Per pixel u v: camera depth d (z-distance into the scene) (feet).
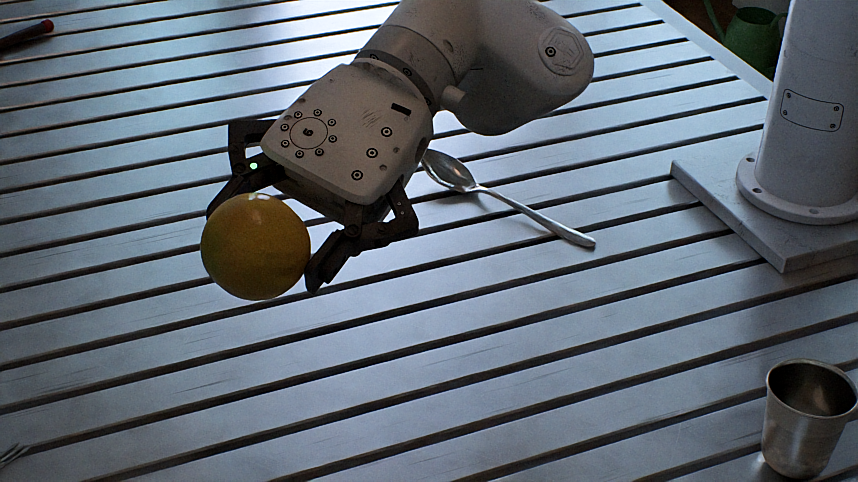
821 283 3.949
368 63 3.334
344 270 3.861
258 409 3.369
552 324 3.708
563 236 4.045
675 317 3.762
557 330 3.688
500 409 3.415
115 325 3.607
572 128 4.586
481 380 3.541
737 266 4.001
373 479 3.192
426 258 3.929
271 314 3.680
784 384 3.282
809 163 4.021
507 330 3.723
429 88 3.338
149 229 3.976
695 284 3.893
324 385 3.455
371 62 3.312
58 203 4.062
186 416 3.335
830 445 3.174
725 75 4.960
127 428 3.326
